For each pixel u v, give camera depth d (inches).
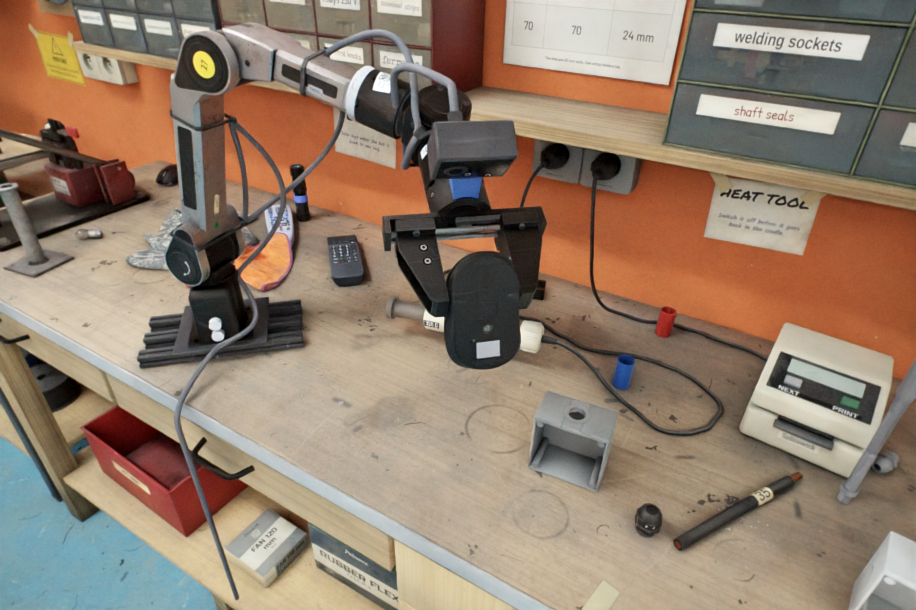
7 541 60.59
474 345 18.66
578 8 32.89
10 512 63.59
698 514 24.72
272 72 24.80
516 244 19.76
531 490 25.58
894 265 30.92
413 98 21.71
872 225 30.58
